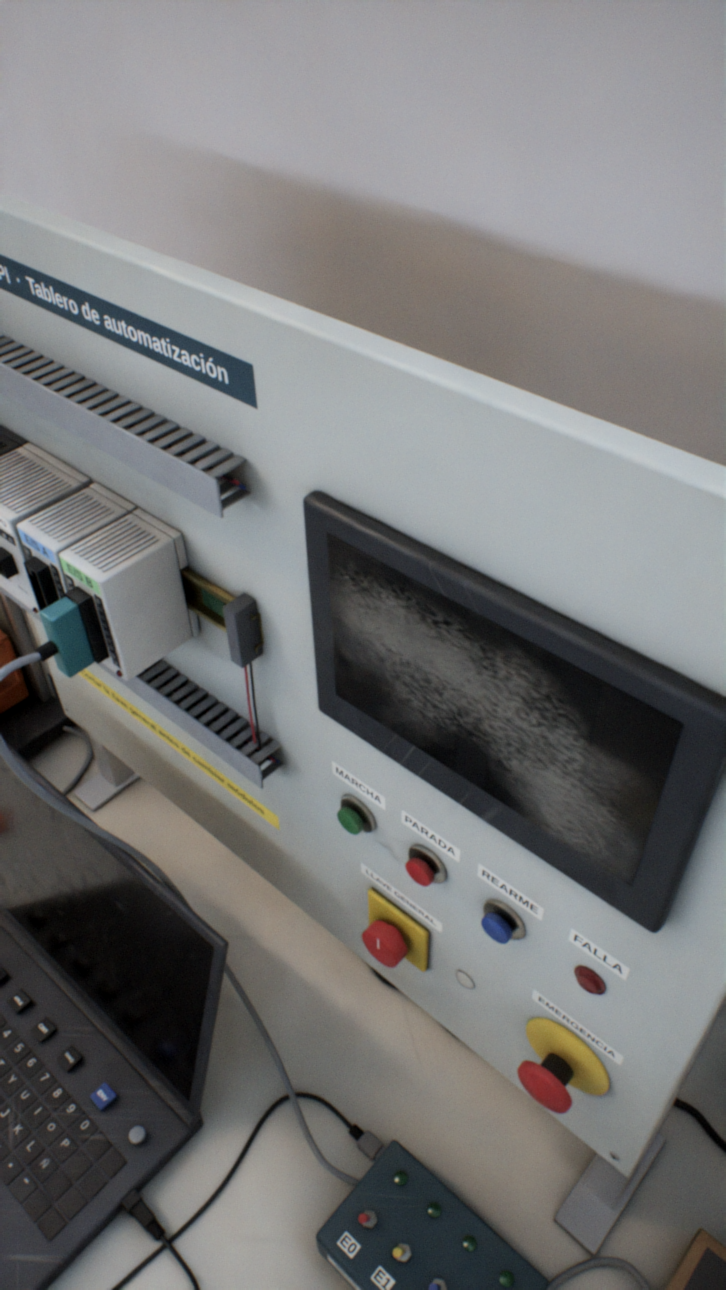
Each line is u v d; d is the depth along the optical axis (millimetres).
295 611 594
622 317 645
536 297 683
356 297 804
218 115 801
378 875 719
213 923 1010
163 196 906
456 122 652
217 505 535
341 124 719
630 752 432
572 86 585
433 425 425
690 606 380
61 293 582
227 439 544
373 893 732
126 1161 820
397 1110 867
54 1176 812
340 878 772
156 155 881
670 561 375
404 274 755
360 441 465
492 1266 736
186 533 638
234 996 950
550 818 503
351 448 472
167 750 891
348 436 469
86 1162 819
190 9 760
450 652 485
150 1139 833
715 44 519
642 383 661
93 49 863
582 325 669
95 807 1119
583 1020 621
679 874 459
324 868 783
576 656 424
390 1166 791
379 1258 742
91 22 846
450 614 469
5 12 921
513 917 604
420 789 606
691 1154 836
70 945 901
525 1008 669
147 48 816
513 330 712
